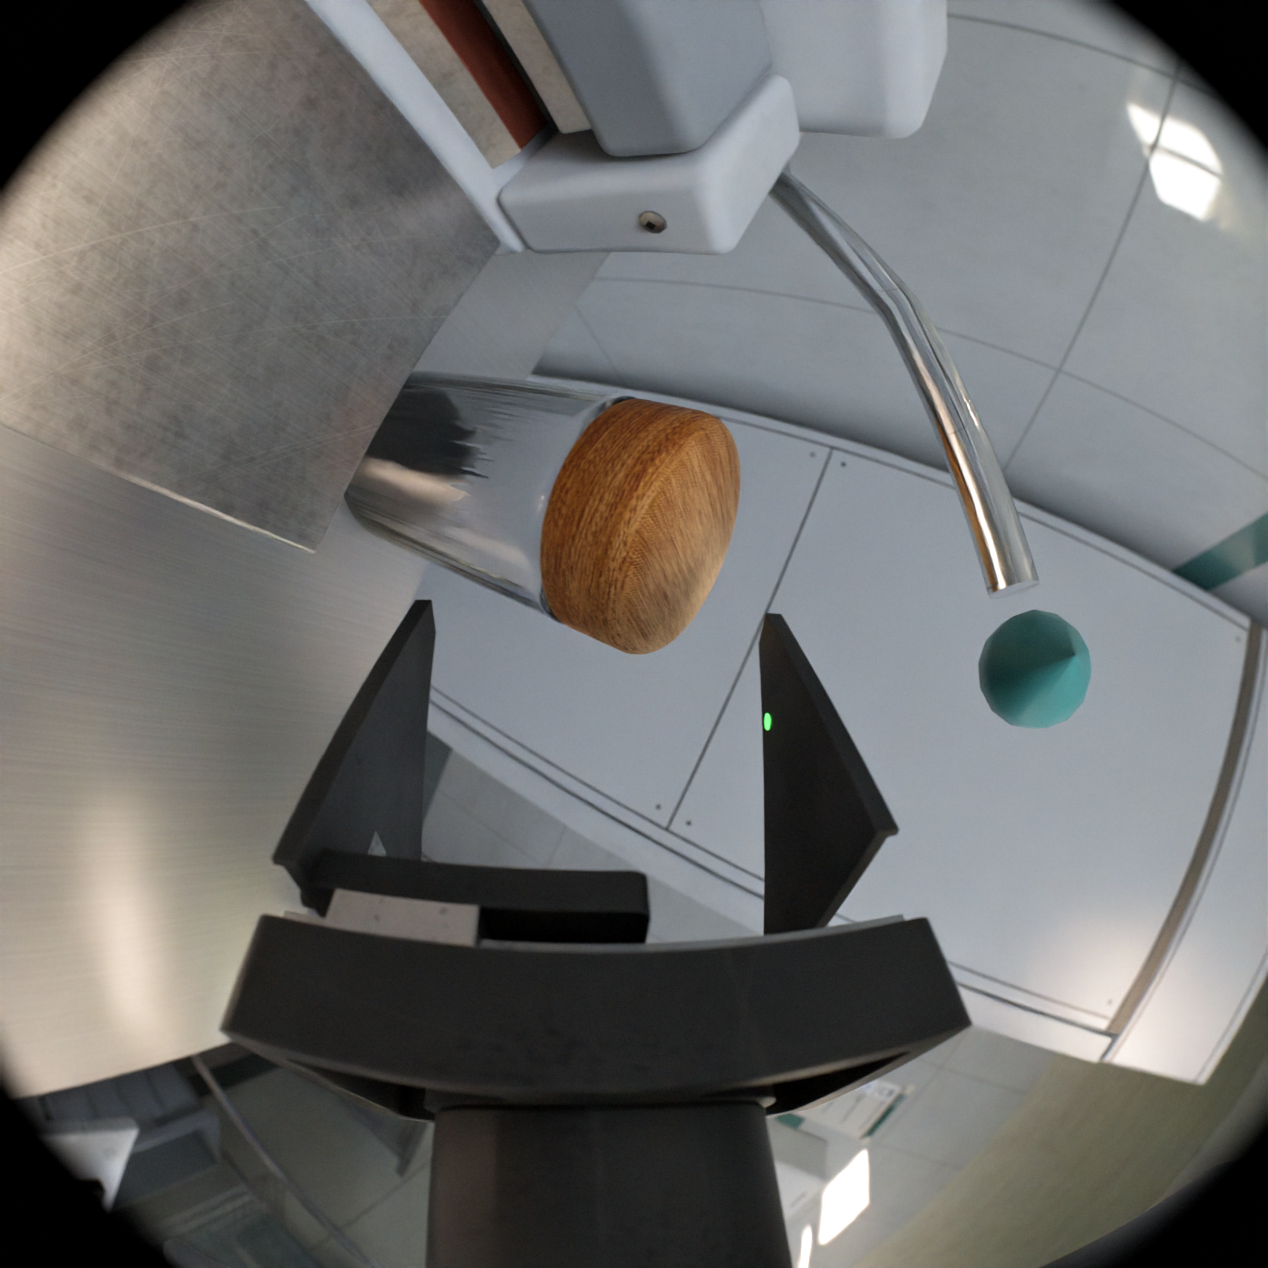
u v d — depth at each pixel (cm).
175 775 15.6
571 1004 5.0
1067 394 36.1
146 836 14.5
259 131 5.7
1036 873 44.3
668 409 13.9
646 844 60.4
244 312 8.1
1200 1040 28.3
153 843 14.8
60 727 10.4
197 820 16.9
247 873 20.1
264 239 7.5
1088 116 12.7
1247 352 17.8
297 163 6.9
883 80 8.2
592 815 63.4
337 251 9.2
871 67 7.9
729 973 5.5
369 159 8.3
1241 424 23.1
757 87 9.1
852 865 8.0
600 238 12.1
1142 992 34.7
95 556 10.6
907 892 49.1
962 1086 83.0
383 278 10.8
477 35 7.2
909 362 10.8
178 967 16.3
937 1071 86.7
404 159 9.1
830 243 12.1
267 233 7.5
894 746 53.0
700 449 13.7
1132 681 44.0
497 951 5.5
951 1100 82.8
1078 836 43.3
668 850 59.7
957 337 38.5
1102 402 33.9
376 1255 57.2
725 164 9.1
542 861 131.8
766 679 13.3
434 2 5.6
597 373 79.2
